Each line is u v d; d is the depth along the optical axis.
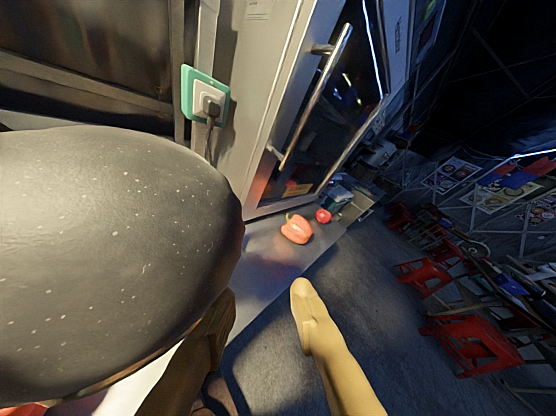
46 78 0.280
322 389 0.759
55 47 0.287
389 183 4.504
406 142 2.320
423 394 0.940
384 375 0.931
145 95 0.383
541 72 1.790
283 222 0.453
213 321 0.086
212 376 0.569
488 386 1.186
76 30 0.293
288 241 0.394
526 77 1.907
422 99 2.164
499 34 1.669
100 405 0.127
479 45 1.891
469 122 3.101
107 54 0.329
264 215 0.440
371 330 1.140
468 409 0.983
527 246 3.912
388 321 1.275
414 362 1.082
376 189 1.874
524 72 1.847
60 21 0.275
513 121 2.572
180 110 0.394
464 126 3.290
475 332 1.083
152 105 0.396
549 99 1.995
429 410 0.885
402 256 2.439
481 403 1.052
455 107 2.981
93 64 0.327
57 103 0.329
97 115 0.376
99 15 0.294
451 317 1.341
